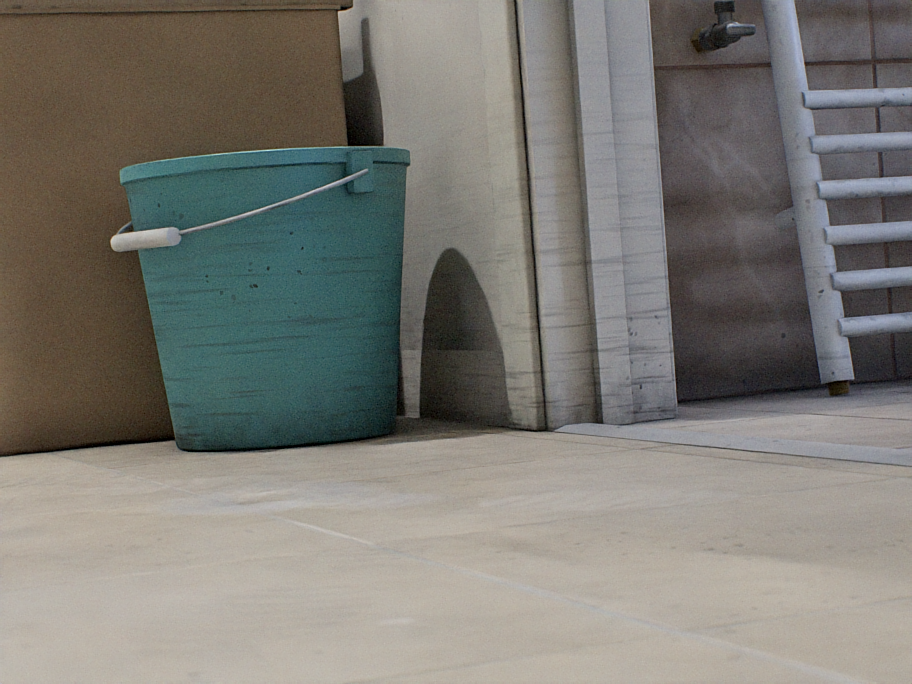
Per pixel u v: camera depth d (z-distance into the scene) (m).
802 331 1.973
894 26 2.016
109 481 1.491
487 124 1.713
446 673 0.649
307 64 1.965
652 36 1.907
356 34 2.043
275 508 1.209
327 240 1.681
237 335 1.681
